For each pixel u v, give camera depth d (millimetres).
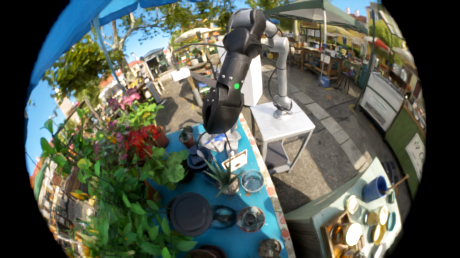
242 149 573
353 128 1100
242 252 250
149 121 541
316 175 943
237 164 481
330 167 928
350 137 1038
